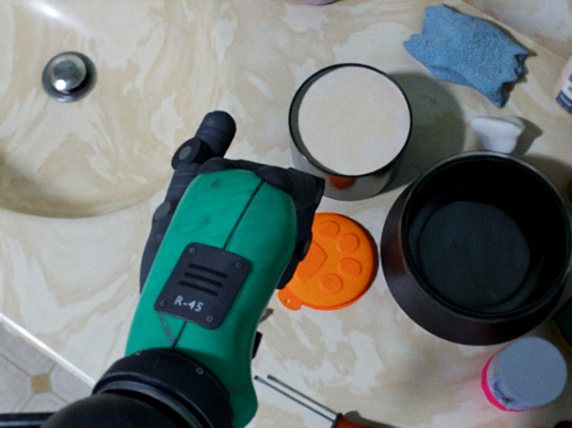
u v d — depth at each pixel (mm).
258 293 418
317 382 712
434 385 710
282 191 446
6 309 733
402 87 784
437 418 702
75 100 938
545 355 637
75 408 348
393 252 706
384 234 735
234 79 790
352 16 805
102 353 723
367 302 730
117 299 735
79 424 337
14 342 1570
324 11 807
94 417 339
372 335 722
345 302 724
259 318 422
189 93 895
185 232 431
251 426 704
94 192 879
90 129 925
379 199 755
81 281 740
